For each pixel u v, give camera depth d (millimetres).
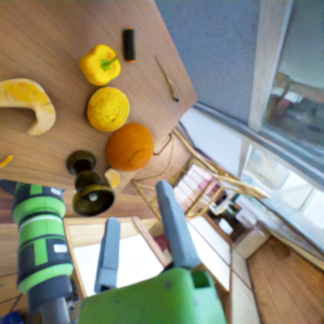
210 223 4342
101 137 238
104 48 115
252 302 1658
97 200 209
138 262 1111
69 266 338
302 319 988
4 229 649
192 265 80
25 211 378
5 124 129
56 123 171
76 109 179
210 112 547
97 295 80
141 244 1364
